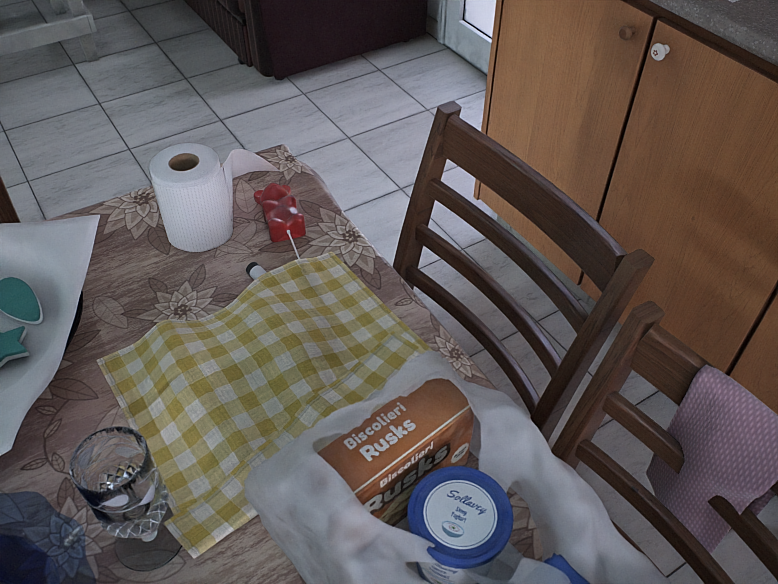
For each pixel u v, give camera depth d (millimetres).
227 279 1009
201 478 795
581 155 1720
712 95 1347
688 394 799
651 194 1576
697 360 782
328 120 2662
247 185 1154
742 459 756
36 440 828
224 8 2830
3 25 3148
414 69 2921
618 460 1694
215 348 880
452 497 663
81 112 2684
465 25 2885
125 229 1079
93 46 2903
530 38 1713
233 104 2731
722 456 773
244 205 1120
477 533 640
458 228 2255
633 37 1452
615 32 1486
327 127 2631
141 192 1140
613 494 1634
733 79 1297
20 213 2285
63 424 843
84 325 948
